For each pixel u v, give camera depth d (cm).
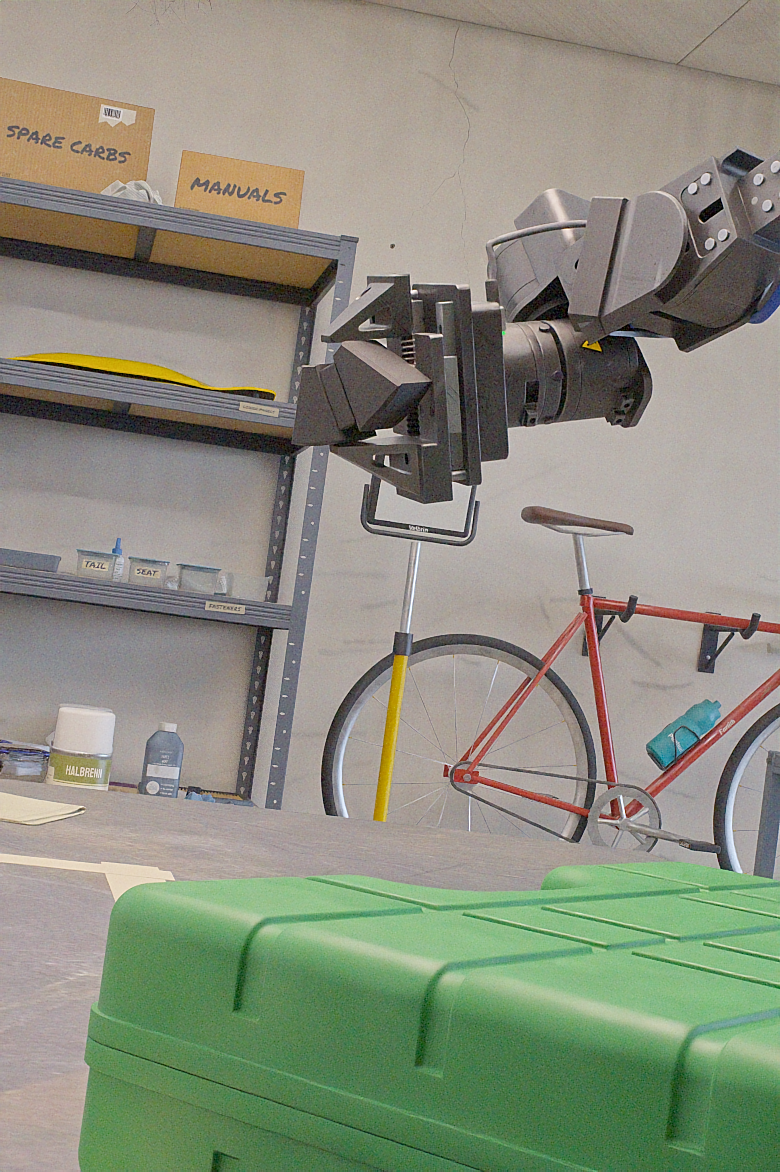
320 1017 36.0
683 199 89.3
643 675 458.1
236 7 440.9
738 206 87.8
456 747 421.0
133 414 430.8
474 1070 33.8
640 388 95.8
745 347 464.7
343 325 91.8
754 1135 30.4
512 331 94.4
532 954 37.9
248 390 389.3
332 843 118.9
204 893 40.1
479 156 452.0
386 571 445.8
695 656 460.8
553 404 94.8
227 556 438.4
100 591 372.4
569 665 454.4
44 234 417.1
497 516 451.4
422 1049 34.7
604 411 96.7
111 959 39.6
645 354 459.5
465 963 35.7
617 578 457.2
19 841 98.7
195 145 438.4
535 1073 33.0
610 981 35.5
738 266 88.3
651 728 458.3
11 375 369.8
